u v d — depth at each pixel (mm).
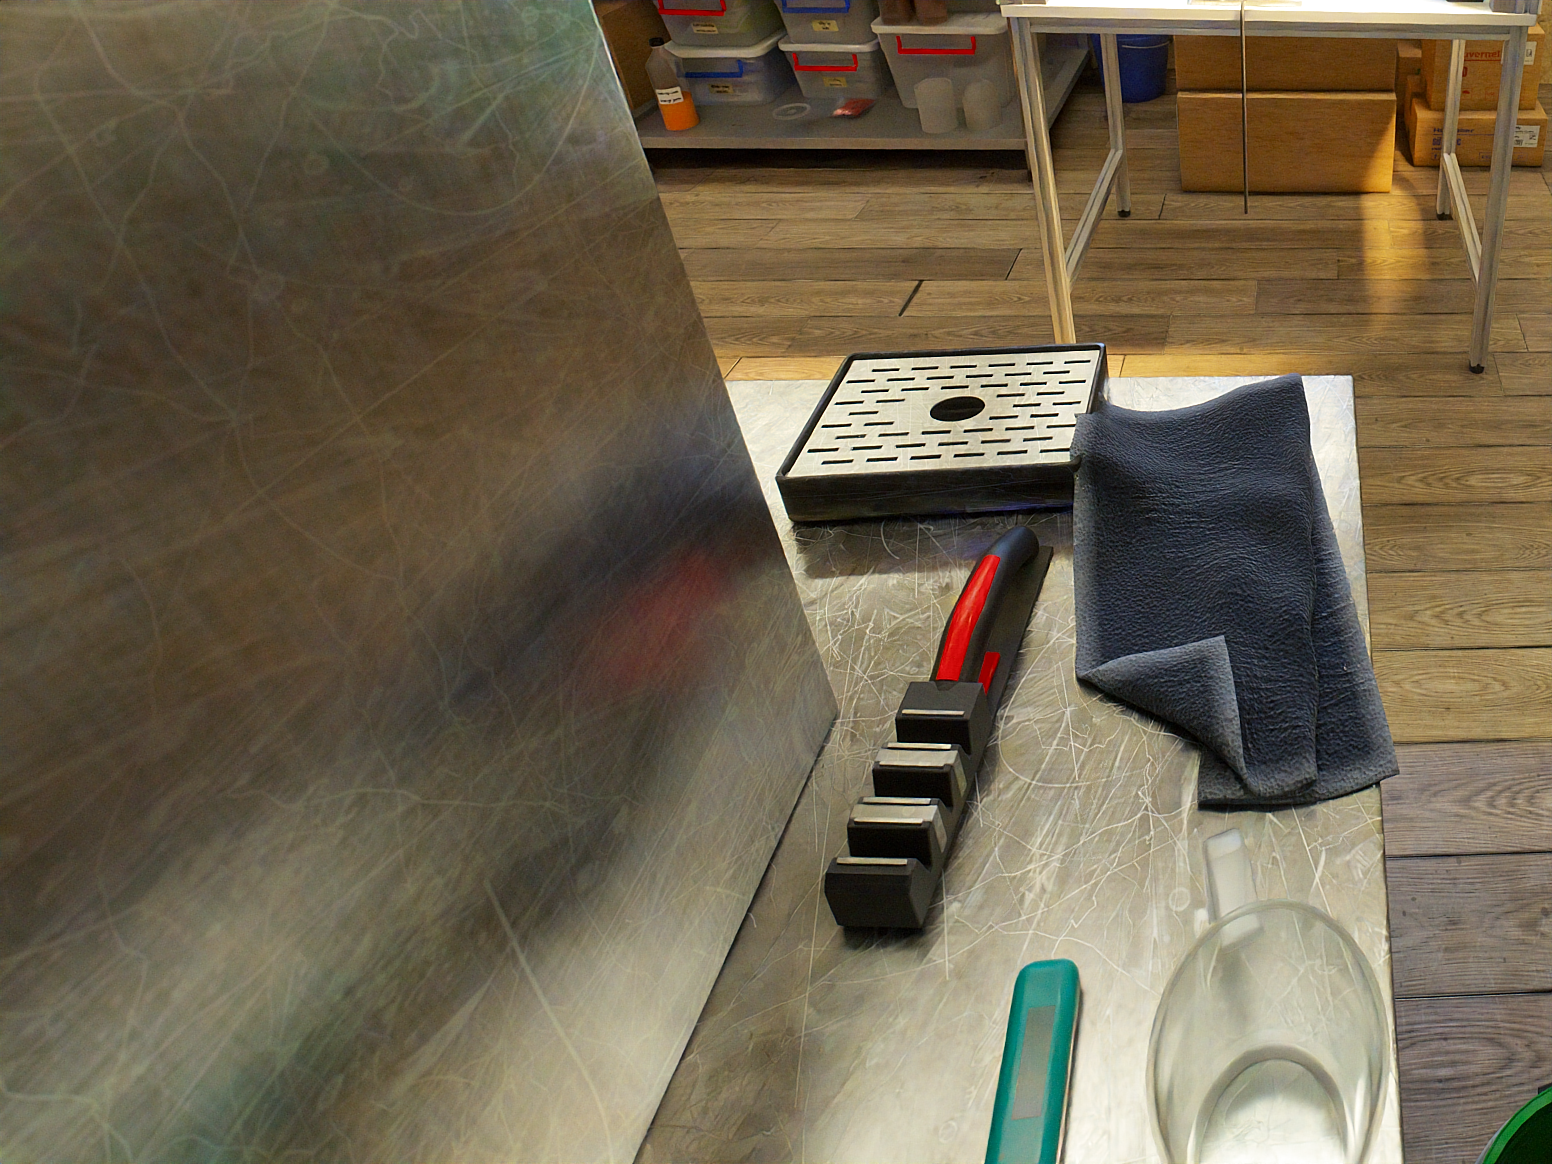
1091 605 605
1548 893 1118
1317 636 591
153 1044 218
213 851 230
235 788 234
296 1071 250
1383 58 2474
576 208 342
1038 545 638
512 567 316
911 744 486
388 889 274
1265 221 2462
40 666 198
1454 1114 944
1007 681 560
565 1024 341
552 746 334
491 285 307
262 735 240
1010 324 2049
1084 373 748
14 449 193
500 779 312
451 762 294
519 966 321
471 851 302
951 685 515
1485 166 2774
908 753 483
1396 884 1122
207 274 227
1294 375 781
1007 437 684
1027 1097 384
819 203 2480
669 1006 398
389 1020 275
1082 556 631
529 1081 326
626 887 372
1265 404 753
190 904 225
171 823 221
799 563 630
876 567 629
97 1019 208
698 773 415
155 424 217
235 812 234
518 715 319
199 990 227
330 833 258
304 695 250
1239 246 2352
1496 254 1812
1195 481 692
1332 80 2495
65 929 202
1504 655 1388
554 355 333
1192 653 563
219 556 230
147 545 216
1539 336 2064
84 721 205
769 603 470
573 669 343
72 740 203
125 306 211
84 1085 206
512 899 318
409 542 279
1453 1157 917
